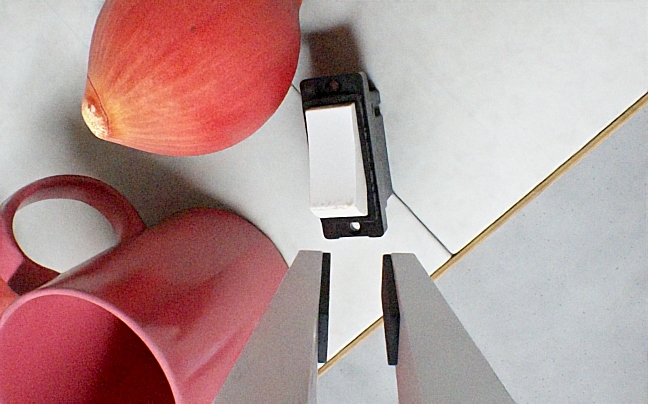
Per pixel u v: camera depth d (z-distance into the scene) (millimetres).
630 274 1147
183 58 233
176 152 258
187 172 326
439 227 291
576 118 262
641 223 1121
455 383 115
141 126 245
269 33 245
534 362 1241
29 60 341
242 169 316
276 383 114
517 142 271
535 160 271
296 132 302
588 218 1148
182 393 235
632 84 252
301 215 311
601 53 253
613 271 1155
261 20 243
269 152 309
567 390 1233
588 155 1124
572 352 1213
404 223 295
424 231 294
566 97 261
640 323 1161
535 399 1257
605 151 1113
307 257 175
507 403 109
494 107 271
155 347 232
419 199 291
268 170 311
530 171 272
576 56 256
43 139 350
